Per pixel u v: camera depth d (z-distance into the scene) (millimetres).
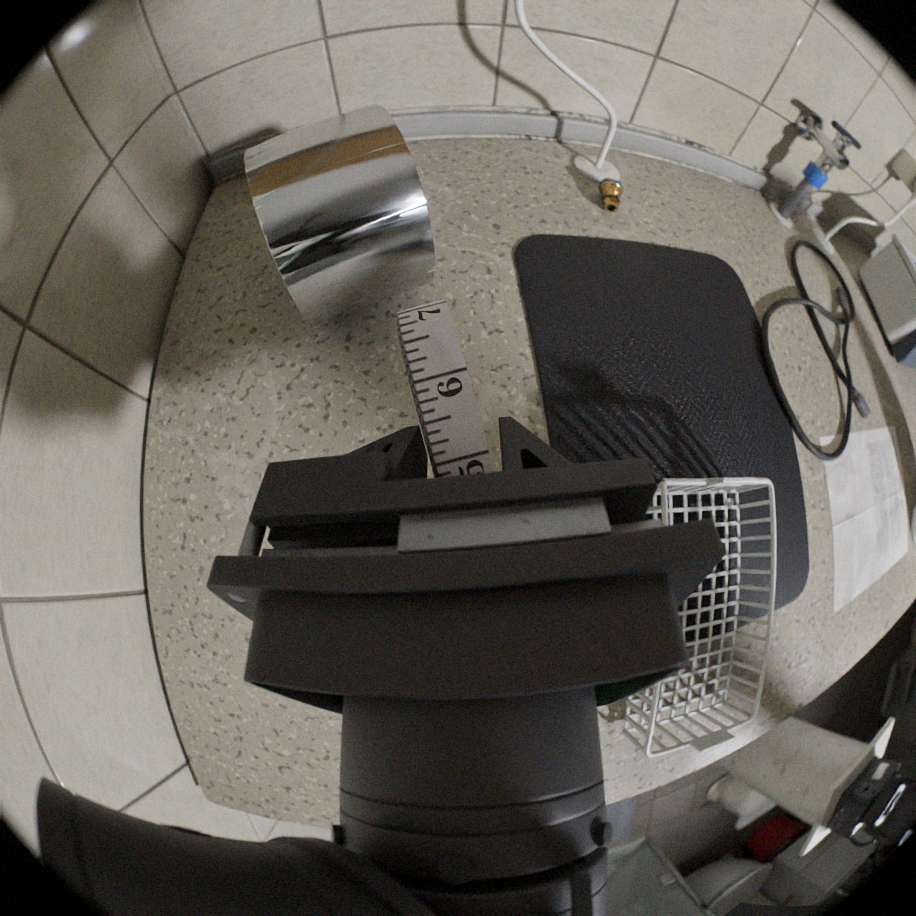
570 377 241
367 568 66
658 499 227
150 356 240
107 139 111
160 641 194
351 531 84
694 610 206
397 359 242
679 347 251
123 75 79
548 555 64
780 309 272
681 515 225
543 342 246
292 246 147
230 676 194
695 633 204
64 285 127
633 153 306
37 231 85
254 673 56
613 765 189
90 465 170
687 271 268
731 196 307
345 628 62
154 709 173
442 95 254
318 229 146
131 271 198
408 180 146
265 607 65
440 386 114
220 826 167
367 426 232
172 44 93
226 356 239
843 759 183
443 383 113
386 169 140
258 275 254
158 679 192
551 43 188
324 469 83
